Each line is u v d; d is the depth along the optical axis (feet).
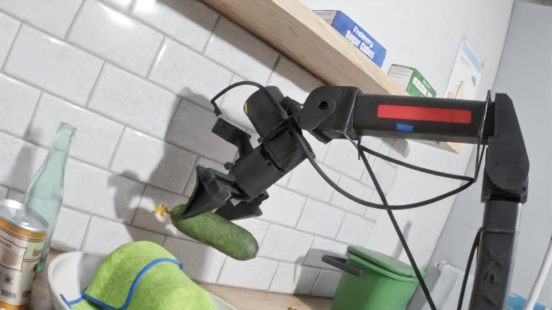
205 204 2.060
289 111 2.085
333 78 2.876
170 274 1.604
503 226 1.584
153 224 2.467
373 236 3.989
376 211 3.879
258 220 2.994
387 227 4.110
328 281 3.680
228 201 2.314
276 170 2.048
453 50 4.193
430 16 3.795
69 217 2.115
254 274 3.088
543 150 4.349
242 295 2.889
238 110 2.669
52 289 1.282
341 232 3.617
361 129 1.923
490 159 1.610
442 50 4.048
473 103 1.729
